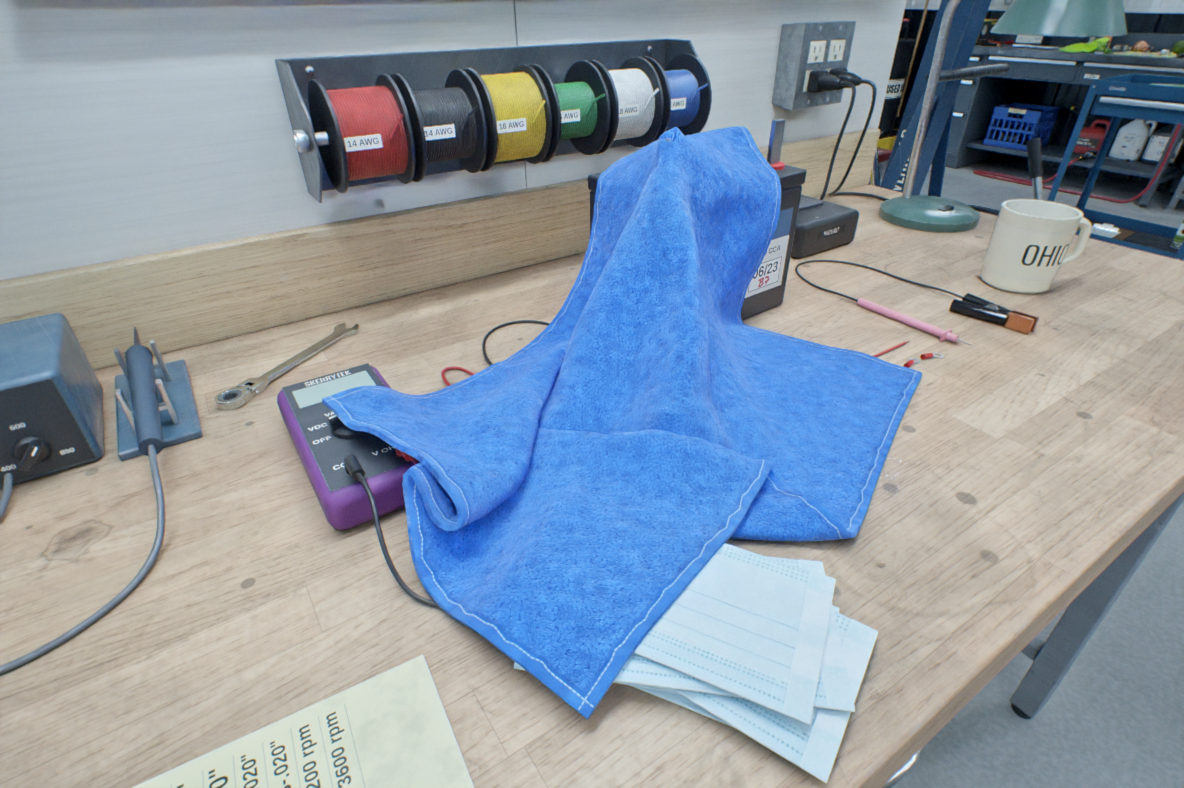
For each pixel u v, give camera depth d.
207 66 0.587
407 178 0.645
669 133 0.563
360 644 0.362
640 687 0.336
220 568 0.410
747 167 0.625
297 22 0.610
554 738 0.315
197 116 0.599
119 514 0.454
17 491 0.476
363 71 0.658
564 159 0.841
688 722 0.322
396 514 0.452
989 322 0.705
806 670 0.322
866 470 0.482
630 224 0.558
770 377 0.597
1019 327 0.682
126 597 0.391
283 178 0.664
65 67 0.534
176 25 0.562
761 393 0.569
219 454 0.513
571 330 0.647
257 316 0.692
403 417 0.475
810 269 0.844
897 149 1.602
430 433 0.472
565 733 0.317
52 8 0.514
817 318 0.717
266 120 0.632
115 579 0.403
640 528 0.403
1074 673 1.315
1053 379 0.601
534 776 0.300
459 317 0.726
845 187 1.177
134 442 0.514
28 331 0.516
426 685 0.339
